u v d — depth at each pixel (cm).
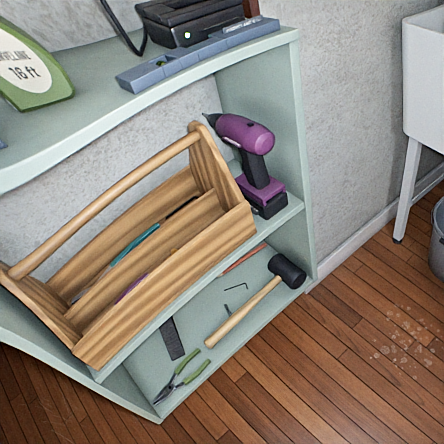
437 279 130.6
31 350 39.1
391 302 126.5
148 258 62.1
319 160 87.4
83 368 52.9
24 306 44.2
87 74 35.5
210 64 34.6
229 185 58.3
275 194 65.6
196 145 56.2
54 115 30.6
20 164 26.5
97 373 54.8
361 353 117.9
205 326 91.2
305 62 60.3
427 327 121.6
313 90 68.1
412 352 117.6
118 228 61.8
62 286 57.6
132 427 106.1
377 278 131.2
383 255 136.1
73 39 39.5
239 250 66.0
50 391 111.2
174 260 55.4
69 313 52.9
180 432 106.0
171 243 64.6
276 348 119.4
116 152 54.4
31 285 45.3
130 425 106.4
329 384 113.3
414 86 75.3
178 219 62.2
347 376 114.4
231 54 35.5
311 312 125.3
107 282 57.0
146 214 65.5
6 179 26.5
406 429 105.7
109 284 57.7
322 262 124.0
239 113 63.4
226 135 56.0
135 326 56.9
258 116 59.9
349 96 77.6
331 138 84.6
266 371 115.6
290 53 42.1
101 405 109.4
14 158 26.7
